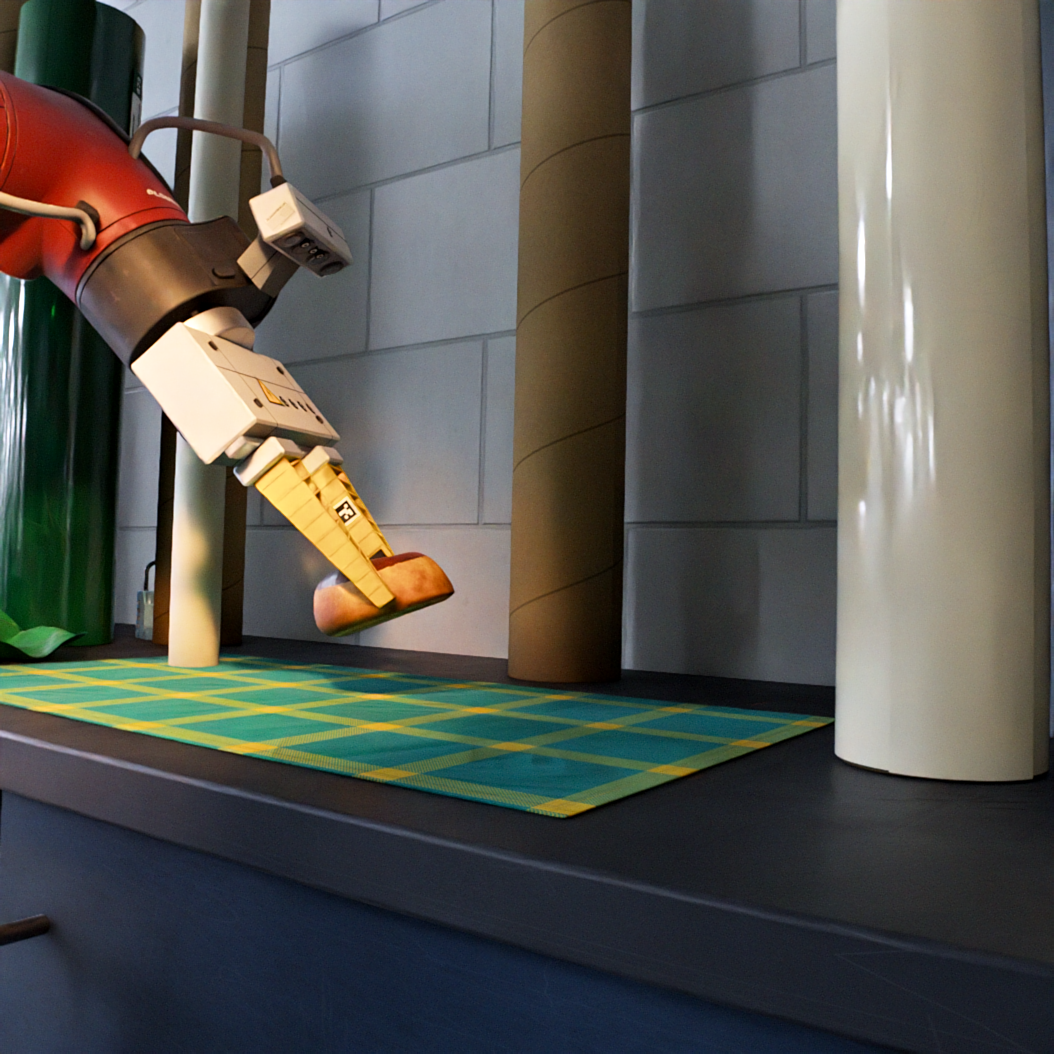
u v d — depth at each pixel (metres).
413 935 0.331
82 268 0.546
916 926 0.228
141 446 1.251
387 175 1.026
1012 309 0.399
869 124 0.427
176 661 0.753
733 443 0.789
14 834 0.483
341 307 1.054
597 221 0.739
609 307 0.742
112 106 0.924
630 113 0.777
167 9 1.278
